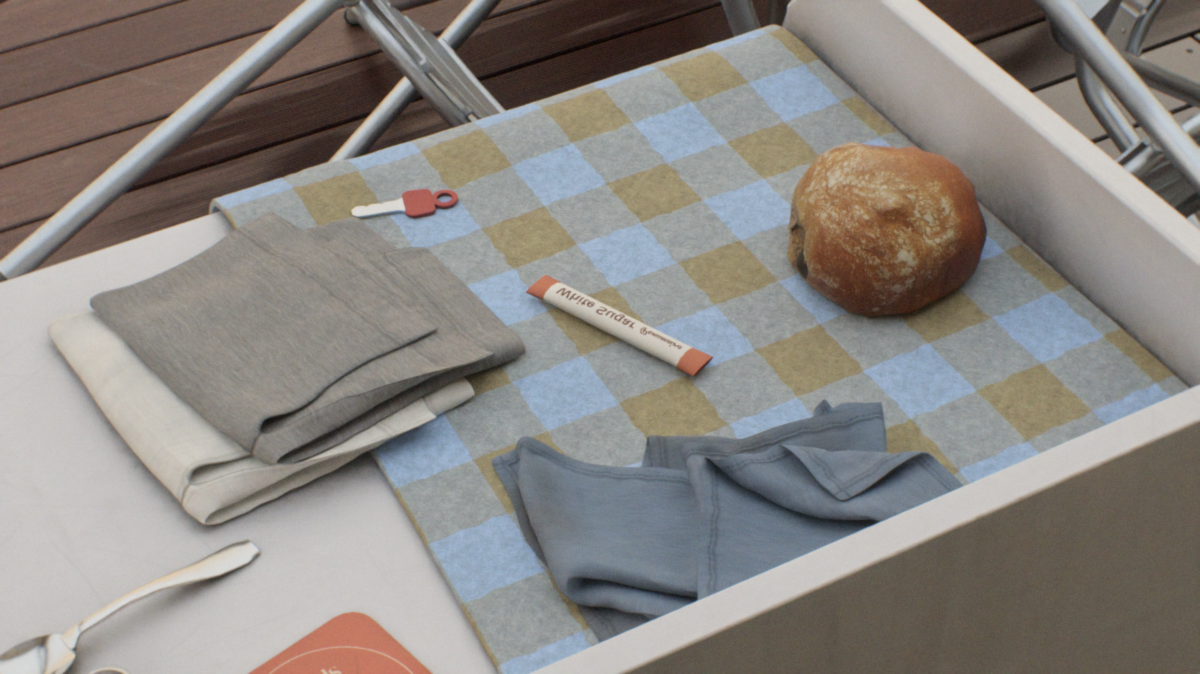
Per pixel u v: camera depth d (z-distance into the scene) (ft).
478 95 7.509
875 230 3.304
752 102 3.841
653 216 3.600
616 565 2.902
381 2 7.602
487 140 3.760
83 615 2.956
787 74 3.902
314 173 3.700
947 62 3.580
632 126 3.787
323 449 3.142
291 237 3.534
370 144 8.210
